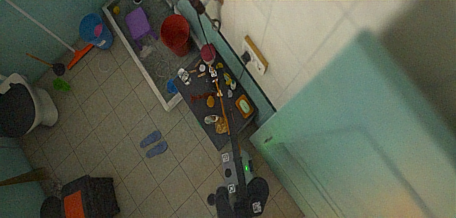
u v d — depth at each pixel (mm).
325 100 446
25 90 1928
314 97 480
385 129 336
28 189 2077
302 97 535
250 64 1269
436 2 301
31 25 1954
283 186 2218
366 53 283
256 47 1025
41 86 2378
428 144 278
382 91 294
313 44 626
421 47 357
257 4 777
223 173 2240
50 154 2276
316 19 552
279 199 2201
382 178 434
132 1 2467
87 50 2393
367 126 373
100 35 2172
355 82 332
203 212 2190
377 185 471
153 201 2207
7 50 1938
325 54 604
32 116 1895
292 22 654
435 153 276
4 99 1911
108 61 2410
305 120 610
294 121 697
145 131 2303
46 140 2297
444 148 266
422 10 323
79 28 2178
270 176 2232
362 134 402
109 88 2368
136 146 2282
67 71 2399
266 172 2238
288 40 737
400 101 277
